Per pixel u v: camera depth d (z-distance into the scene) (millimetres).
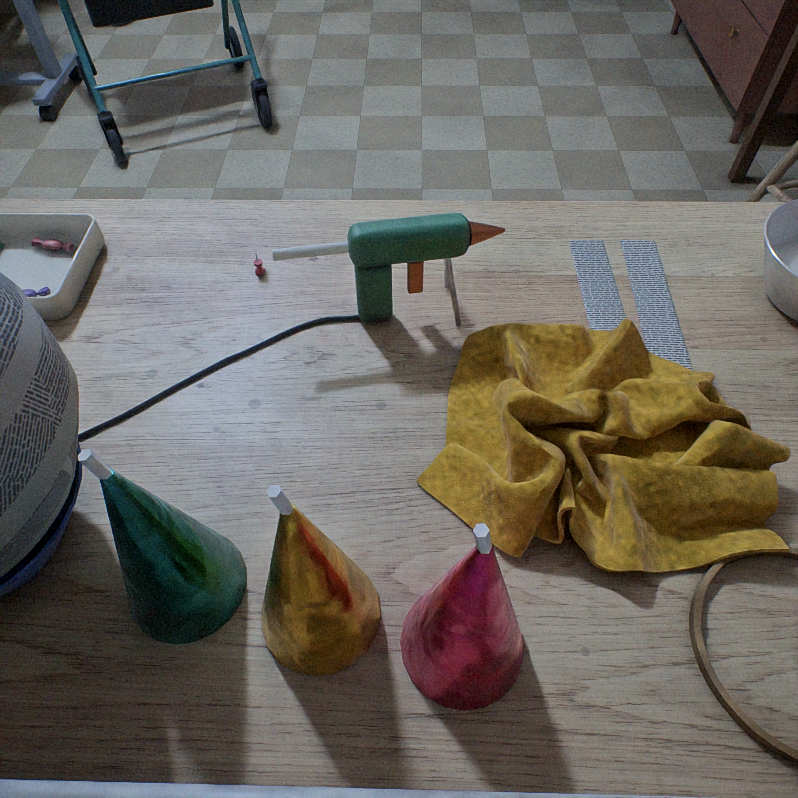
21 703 436
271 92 2453
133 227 755
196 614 443
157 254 725
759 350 625
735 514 501
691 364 615
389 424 576
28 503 368
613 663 448
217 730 425
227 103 2405
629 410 554
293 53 2651
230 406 591
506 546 491
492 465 544
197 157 2183
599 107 2357
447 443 557
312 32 2770
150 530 384
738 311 659
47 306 641
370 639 454
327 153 2189
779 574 486
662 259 710
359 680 443
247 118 2337
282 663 448
